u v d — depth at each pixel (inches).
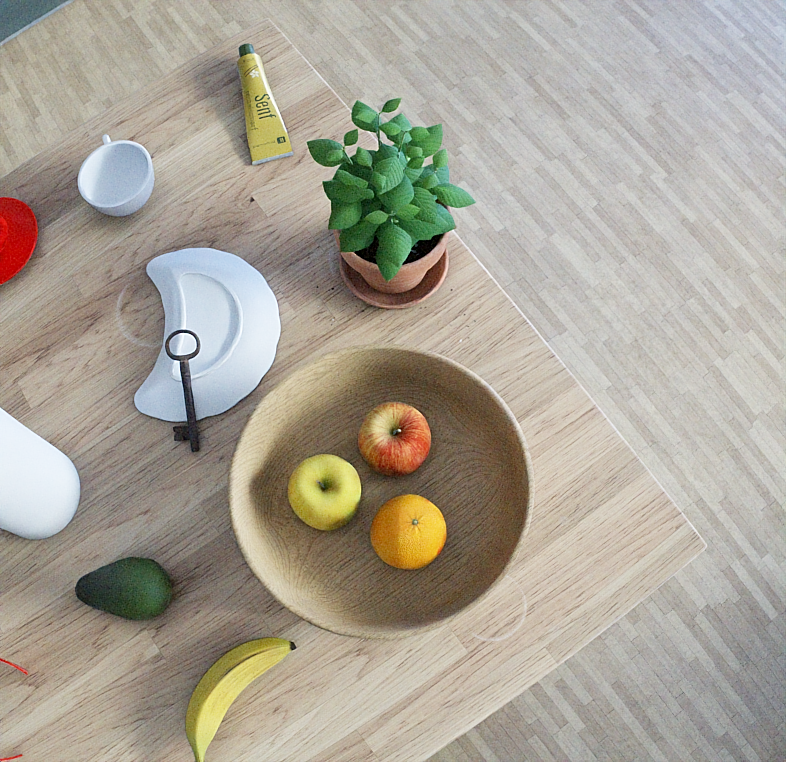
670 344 77.66
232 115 43.82
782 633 68.59
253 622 35.28
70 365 39.21
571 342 77.79
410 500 34.17
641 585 35.66
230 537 36.52
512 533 34.12
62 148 43.39
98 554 36.22
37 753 33.09
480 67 88.27
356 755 33.38
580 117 86.07
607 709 66.91
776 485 73.07
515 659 34.70
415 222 33.78
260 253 41.05
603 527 36.54
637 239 81.29
